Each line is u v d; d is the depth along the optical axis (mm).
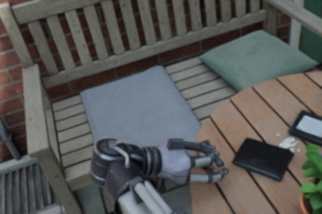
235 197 773
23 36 1459
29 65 1488
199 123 1354
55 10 1420
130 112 1474
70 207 1347
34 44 1537
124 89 1599
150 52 1645
